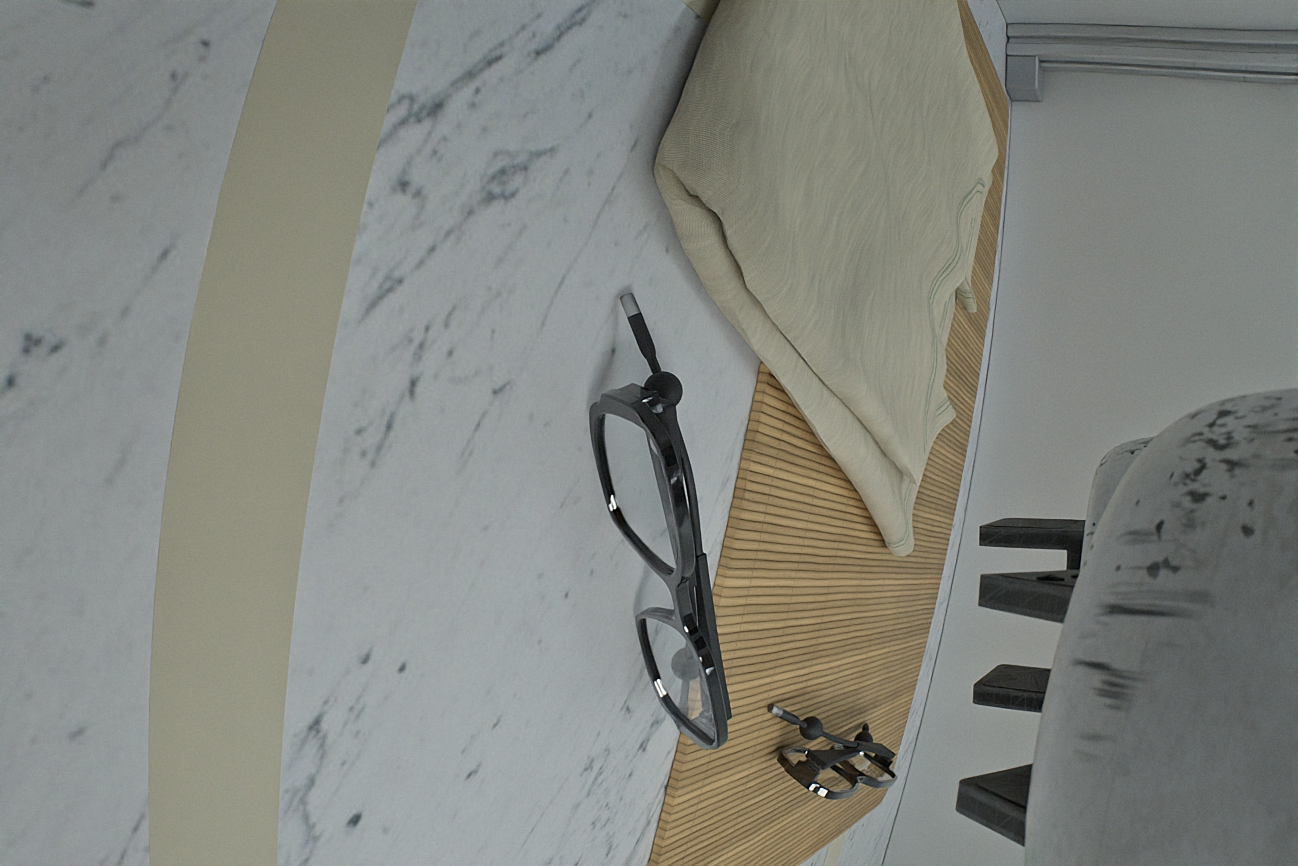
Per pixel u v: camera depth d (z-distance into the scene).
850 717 0.438
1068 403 0.565
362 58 0.148
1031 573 0.099
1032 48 0.560
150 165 0.118
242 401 0.140
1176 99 0.518
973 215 0.465
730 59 0.221
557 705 0.229
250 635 0.147
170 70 0.117
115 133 0.111
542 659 0.221
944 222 0.403
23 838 0.109
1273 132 0.473
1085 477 0.554
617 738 0.257
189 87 0.120
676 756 0.288
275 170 0.138
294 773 0.158
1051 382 0.574
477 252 0.182
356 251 0.156
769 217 0.237
